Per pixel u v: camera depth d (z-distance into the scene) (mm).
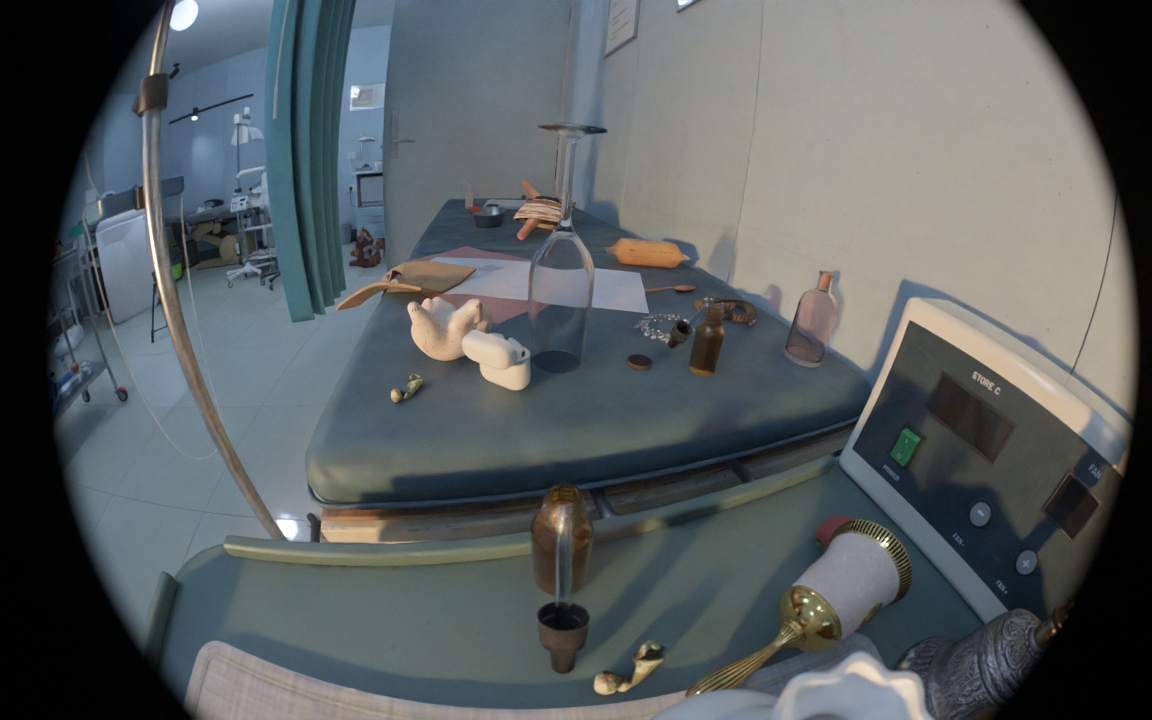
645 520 201
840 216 444
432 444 251
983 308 257
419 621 138
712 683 110
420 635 131
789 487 241
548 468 269
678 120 822
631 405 315
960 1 156
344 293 2391
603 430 288
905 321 198
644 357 383
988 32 146
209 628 85
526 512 291
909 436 187
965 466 149
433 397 296
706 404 325
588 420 293
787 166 526
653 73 903
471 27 1499
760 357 419
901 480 196
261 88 2665
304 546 146
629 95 1069
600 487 288
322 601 131
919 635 118
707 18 628
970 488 142
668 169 899
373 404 276
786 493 236
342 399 275
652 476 299
